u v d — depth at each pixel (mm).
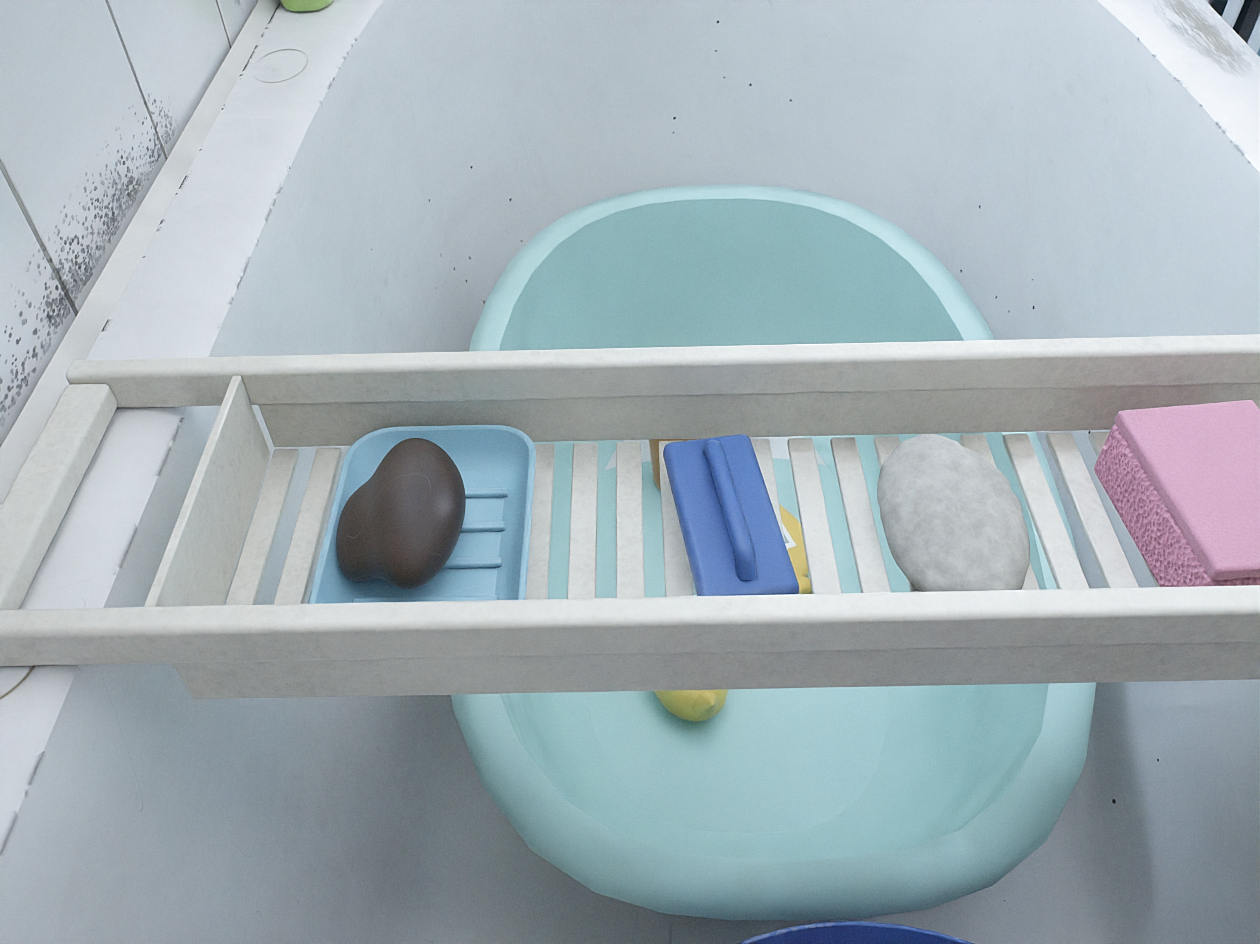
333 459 486
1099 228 773
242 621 359
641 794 785
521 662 381
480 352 457
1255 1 812
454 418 479
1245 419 438
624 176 1059
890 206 1044
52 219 490
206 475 415
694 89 1012
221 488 429
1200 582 394
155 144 596
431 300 910
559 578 918
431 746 786
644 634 361
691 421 482
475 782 790
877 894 528
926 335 899
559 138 1028
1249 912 586
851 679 391
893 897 527
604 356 454
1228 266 622
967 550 408
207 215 579
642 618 357
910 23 949
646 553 947
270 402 466
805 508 459
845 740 813
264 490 474
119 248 544
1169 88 685
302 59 713
